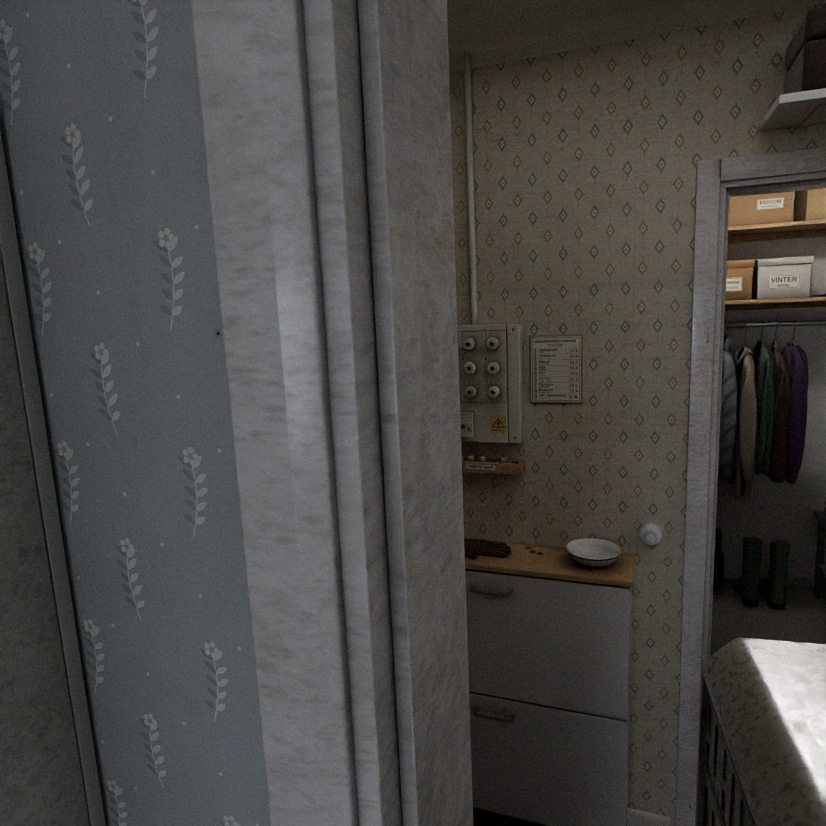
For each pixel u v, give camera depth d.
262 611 0.359
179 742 0.422
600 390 1.828
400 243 0.351
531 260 1.832
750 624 3.258
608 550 1.851
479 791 1.993
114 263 0.368
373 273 0.342
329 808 0.370
